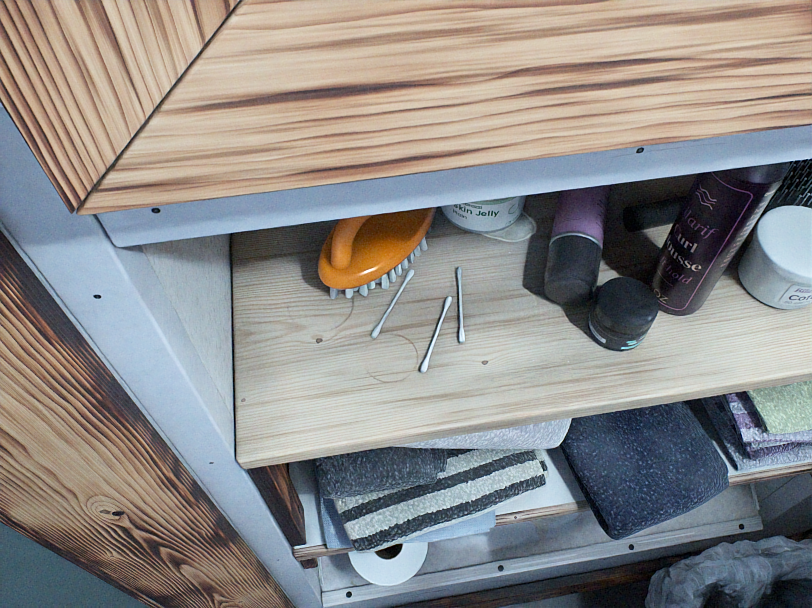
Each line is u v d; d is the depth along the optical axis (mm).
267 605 843
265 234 613
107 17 165
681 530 1031
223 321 532
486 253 600
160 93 185
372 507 704
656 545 1025
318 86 192
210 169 211
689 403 828
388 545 700
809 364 537
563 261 543
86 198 215
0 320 293
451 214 606
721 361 539
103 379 362
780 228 544
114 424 388
